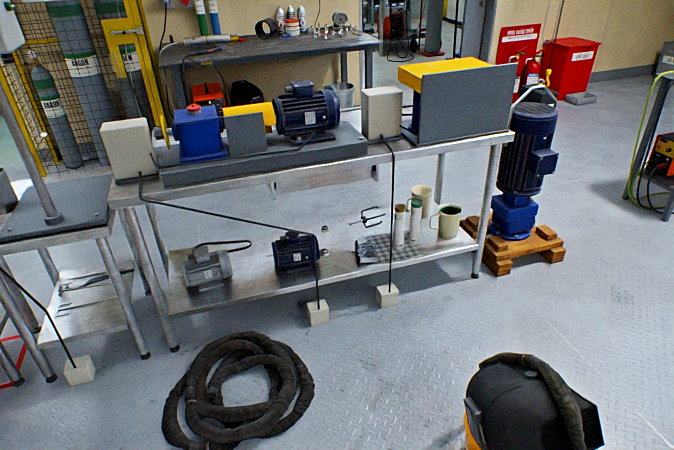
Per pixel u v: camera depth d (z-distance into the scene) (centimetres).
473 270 236.4
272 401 172.1
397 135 192.0
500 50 460.7
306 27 397.6
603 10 475.3
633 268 239.9
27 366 200.3
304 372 188.0
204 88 369.4
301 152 171.5
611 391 177.8
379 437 165.6
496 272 237.6
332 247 228.8
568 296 223.9
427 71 180.7
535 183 229.3
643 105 448.6
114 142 160.6
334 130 188.4
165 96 392.3
